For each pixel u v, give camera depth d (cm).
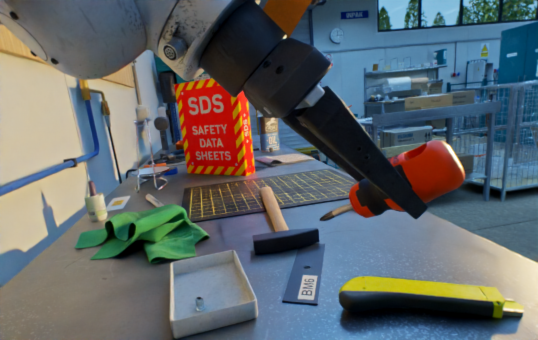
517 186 291.6
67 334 34.0
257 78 16.9
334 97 16.6
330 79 669.4
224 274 42.5
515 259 39.7
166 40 17.2
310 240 48.6
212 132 103.4
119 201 85.0
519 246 211.6
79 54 15.3
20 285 45.4
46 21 13.9
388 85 663.7
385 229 52.1
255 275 42.0
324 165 105.4
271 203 63.9
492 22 701.9
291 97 15.3
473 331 28.9
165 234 55.7
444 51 662.1
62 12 13.7
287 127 671.4
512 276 36.3
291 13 18.7
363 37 661.8
